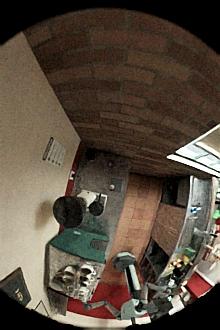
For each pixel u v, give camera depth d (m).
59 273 0.364
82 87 0.298
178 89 0.187
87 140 0.863
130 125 0.510
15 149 0.236
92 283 0.341
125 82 0.246
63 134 0.557
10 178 0.229
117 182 0.954
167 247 0.865
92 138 0.801
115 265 1.180
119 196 0.924
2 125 0.153
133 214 1.672
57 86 0.286
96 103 0.391
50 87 0.285
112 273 1.294
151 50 0.098
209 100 0.141
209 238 0.413
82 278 0.333
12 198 0.238
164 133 0.475
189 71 0.101
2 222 0.169
